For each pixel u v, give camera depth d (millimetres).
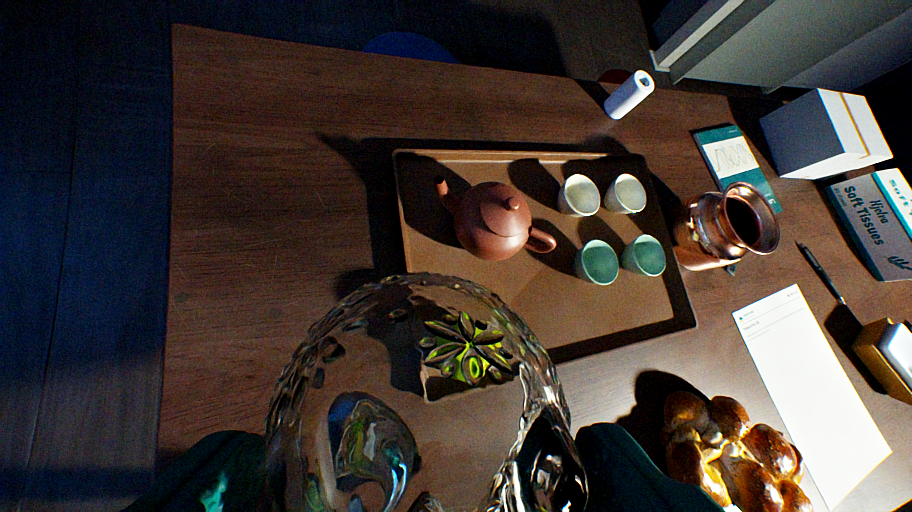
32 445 774
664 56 1961
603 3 2008
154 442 827
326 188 402
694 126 704
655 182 613
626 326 495
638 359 490
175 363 311
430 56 881
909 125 2975
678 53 1933
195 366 315
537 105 563
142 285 898
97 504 778
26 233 860
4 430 767
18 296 826
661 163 634
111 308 867
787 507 441
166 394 304
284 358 340
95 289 868
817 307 670
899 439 633
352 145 429
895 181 765
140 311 883
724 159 694
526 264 465
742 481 422
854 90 2600
